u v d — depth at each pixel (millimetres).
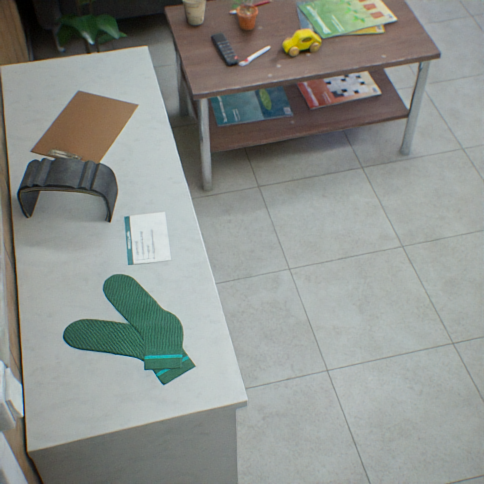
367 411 2148
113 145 1802
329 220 2630
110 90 1939
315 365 2246
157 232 1618
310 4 2674
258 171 2794
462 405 2161
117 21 3430
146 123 1854
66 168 1593
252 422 2126
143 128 1842
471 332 2322
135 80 1965
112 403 1352
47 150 1786
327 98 2778
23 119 1864
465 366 2244
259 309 2381
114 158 1773
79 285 1527
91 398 1359
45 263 1565
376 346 2290
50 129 1835
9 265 1509
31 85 1951
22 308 1491
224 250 2543
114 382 1380
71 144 1800
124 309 1480
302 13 2647
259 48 2525
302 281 2454
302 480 2017
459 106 3026
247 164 2819
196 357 1413
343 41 2547
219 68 2455
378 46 2526
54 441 1307
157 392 1366
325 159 2834
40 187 1572
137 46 3307
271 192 2722
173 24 2617
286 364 2249
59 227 1631
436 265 2495
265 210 2663
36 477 1373
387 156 2842
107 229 1626
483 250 2536
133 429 1330
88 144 1800
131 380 1382
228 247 2551
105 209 1665
